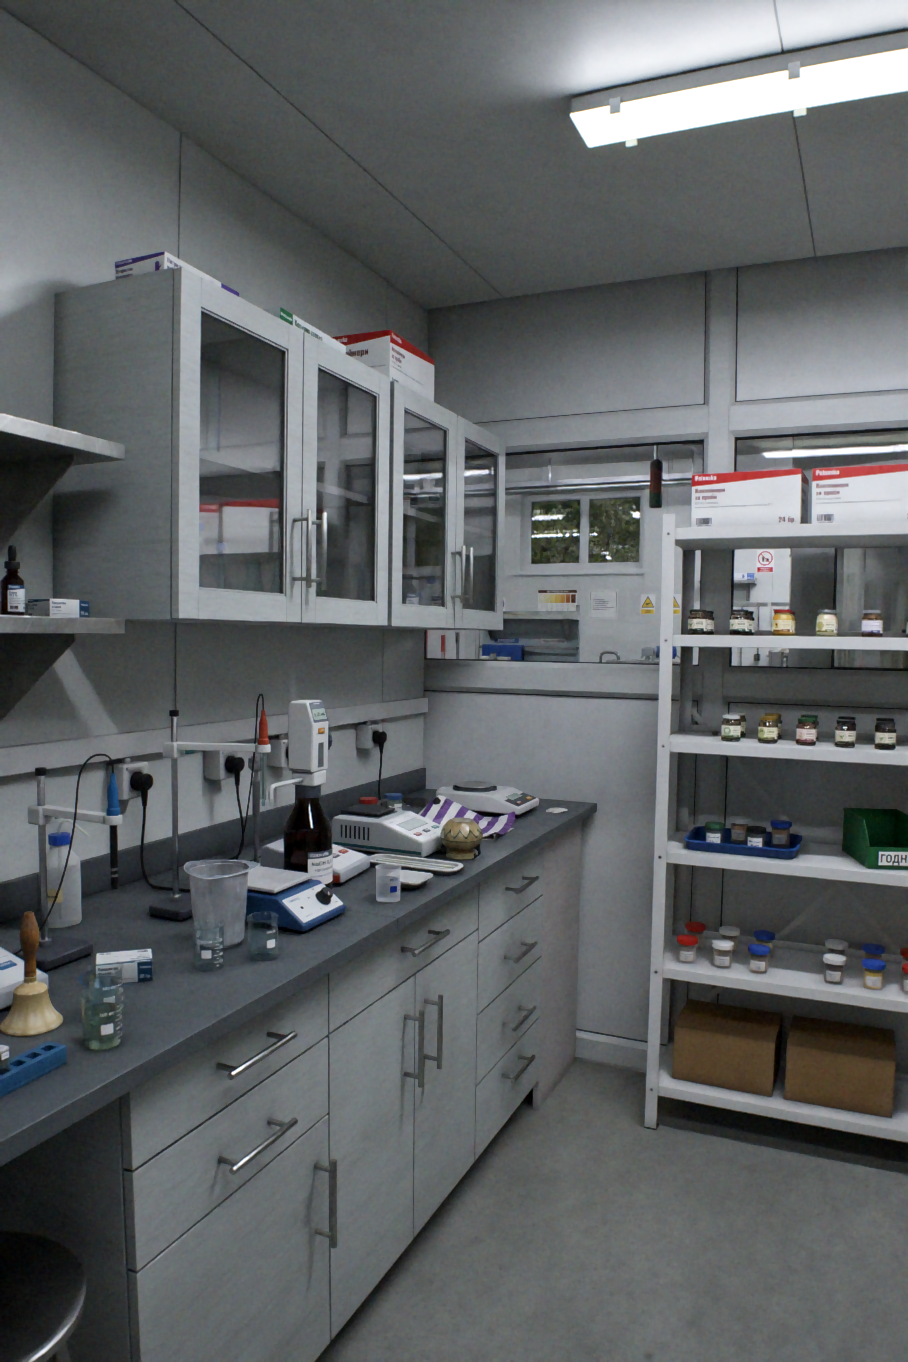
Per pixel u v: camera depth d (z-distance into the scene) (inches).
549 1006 112.78
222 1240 54.84
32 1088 42.34
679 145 82.58
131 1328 48.52
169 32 66.84
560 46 68.48
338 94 75.34
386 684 121.12
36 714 69.97
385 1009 73.37
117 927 66.69
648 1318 75.07
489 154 85.04
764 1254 83.26
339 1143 67.38
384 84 73.87
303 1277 63.31
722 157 84.45
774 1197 92.30
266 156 85.62
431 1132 82.23
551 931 112.30
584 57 69.80
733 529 99.35
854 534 94.37
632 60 70.00
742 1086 103.79
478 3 63.66
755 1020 107.79
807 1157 99.71
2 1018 50.11
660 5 63.36
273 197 94.02
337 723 108.07
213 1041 50.60
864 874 95.47
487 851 93.00
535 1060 108.47
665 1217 89.14
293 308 98.73
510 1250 84.07
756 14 63.89
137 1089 47.97
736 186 89.98
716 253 106.34
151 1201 49.07
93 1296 49.47
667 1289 78.66
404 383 100.64
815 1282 79.22
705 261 108.75
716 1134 104.82
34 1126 39.33
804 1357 70.30
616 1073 120.20
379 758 120.09
